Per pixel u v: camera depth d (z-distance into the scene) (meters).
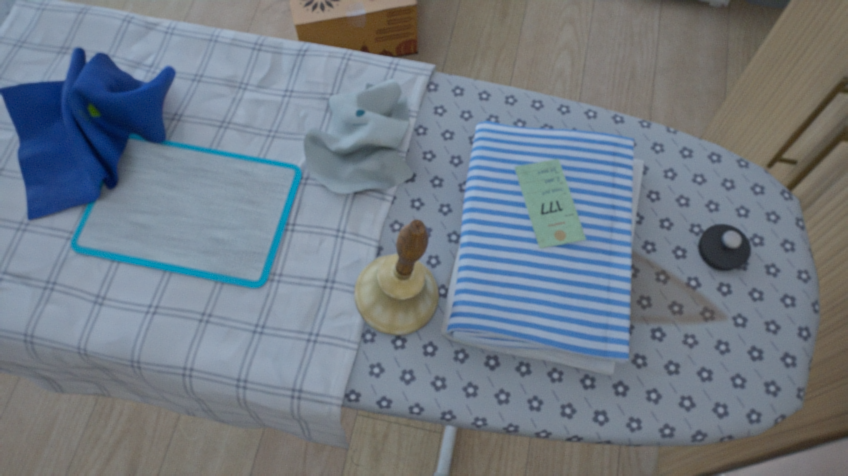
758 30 1.937
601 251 0.636
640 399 0.629
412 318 0.644
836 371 0.775
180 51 0.797
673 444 0.621
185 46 0.800
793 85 1.049
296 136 0.748
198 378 0.642
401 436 1.484
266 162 0.731
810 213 0.911
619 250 0.637
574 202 0.656
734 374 0.638
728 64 1.890
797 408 0.630
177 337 0.652
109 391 0.830
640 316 0.662
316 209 0.711
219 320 0.662
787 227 0.700
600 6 1.980
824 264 0.850
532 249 0.637
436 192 0.720
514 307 0.615
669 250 0.690
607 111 0.762
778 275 0.678
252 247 0.690
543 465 1.457
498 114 0.760
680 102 1.839
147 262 0.684
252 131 0.752
